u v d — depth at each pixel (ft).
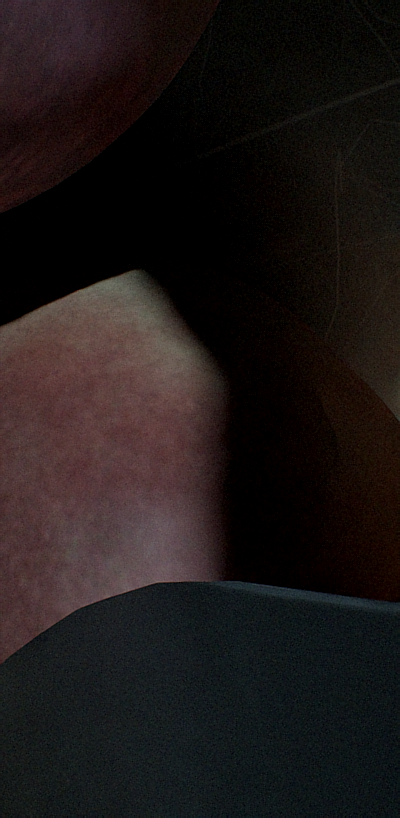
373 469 0.594
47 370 0.576
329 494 0.569
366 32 0.707
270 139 0.723
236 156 0.726
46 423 0.563
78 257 0.742
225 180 0.729
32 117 0.514
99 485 0.548
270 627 0.166
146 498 0.546
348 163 0.726
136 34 0.513
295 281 0.743
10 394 0.575
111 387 0.568
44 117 0.517
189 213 0.734
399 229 0.734
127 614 0.169
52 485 0.551
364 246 0.737
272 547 0.549
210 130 0.722
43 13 0.488
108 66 0.515
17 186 0.550
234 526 0.546
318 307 0.747
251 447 0.561
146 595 0.172
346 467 0.581
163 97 0.718
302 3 0.704
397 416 0.762
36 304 0.611
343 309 0.747
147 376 0.571
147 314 0.594
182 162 0.727
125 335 0.584
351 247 0.737
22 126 0.516
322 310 0.747
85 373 0.572
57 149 0.537
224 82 0.716
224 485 0.551
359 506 0.577
